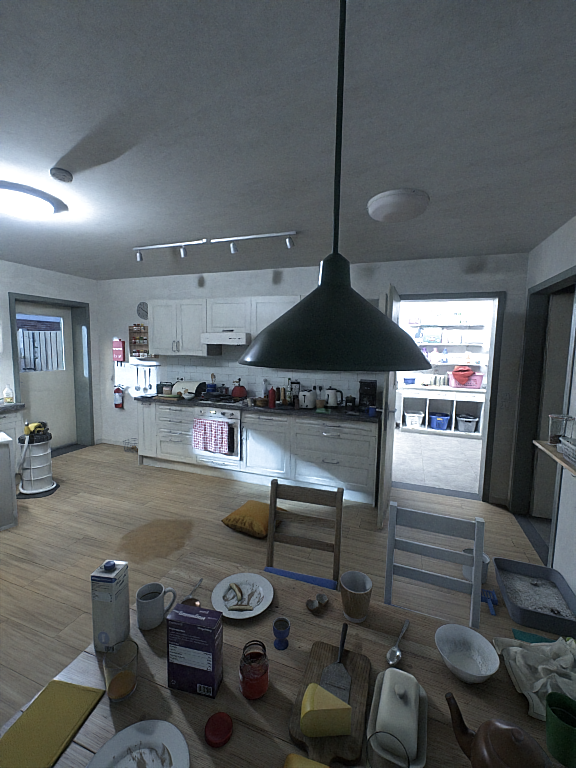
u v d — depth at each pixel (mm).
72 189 2056
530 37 999
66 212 2424
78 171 1837
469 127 1410
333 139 1509
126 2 919
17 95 1276
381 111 1324
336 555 1602
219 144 1564
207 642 787
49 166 1790
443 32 989
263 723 748
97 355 5158
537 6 909
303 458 3546
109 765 659
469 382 5897
